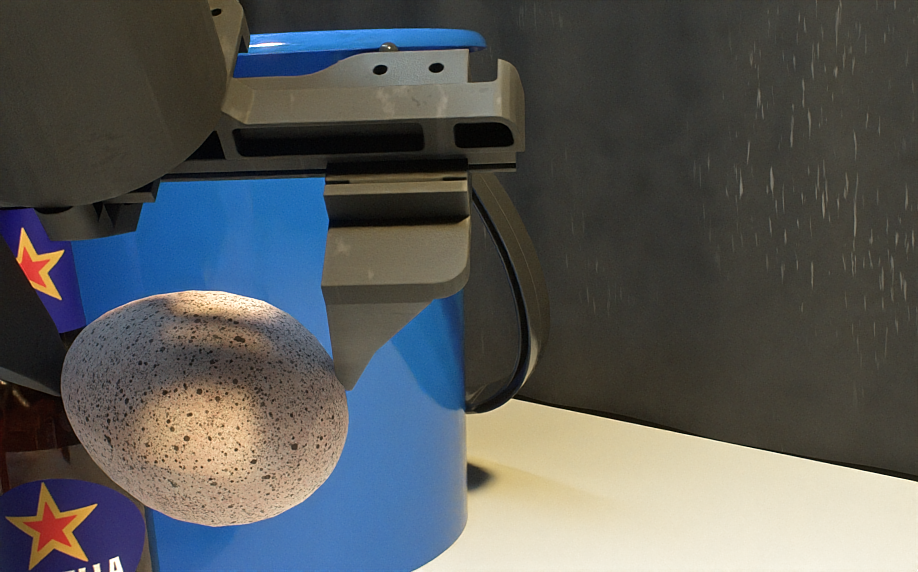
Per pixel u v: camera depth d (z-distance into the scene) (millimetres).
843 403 694
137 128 208
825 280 688
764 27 689
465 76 244
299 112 231
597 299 832
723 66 713
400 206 235
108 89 199
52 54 189
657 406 804
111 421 278
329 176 236
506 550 605
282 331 287
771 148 699
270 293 523
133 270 520
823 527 604
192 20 210
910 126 639
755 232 716
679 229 761
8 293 286
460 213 237
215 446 271
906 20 631
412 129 237
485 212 543
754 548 584
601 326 833
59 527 419
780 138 694
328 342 537
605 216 814
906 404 667
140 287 521
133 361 278
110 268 524
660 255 779
